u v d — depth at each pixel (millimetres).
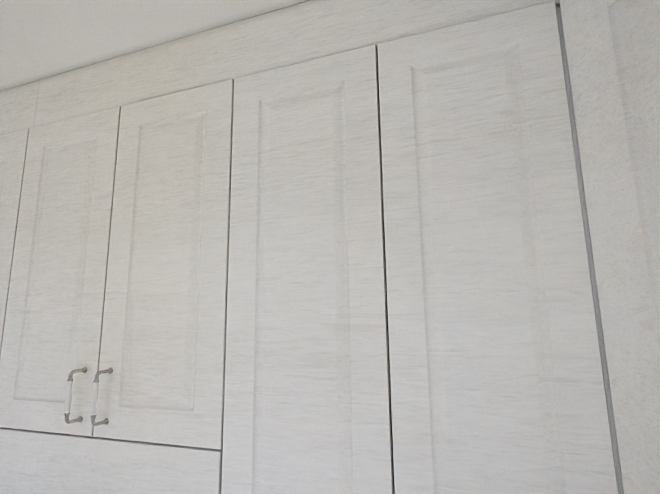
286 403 688
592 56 589
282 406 689
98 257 886
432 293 640
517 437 567
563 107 618
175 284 805
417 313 640
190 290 792
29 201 992
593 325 558
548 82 631
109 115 947
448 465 590
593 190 575
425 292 644
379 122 727
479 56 679
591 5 595
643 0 532
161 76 928
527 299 591
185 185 838
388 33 752
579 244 580
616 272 541
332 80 761
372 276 674
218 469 710
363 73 742
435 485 593
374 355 652
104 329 847
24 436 872
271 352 712
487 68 667
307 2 825
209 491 708
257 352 725
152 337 803
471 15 703
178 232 824
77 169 953
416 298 644
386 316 662
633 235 525
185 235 817
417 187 673
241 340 736
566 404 554
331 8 803
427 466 599
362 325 666
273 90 803
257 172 784
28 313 934
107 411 810
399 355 639
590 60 591
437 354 622
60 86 1043
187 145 853
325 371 674
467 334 610
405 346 638
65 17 862
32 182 999
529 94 637
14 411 894
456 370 607
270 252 745
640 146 528
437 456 601
